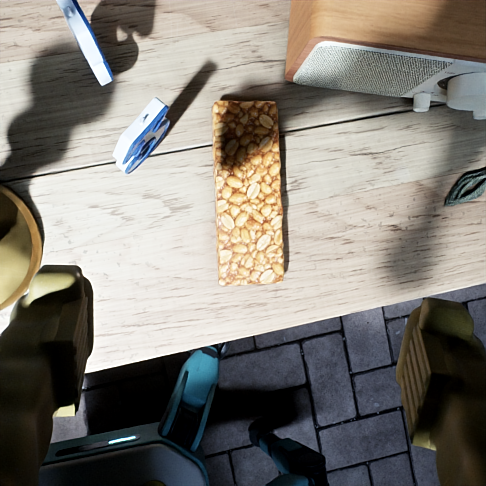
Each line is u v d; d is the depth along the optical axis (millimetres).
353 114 353
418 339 159
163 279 338
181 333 340
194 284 340
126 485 715
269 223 331
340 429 1188
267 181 331
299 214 349
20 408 115
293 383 1171
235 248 329
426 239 361
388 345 1200
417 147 359
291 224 348
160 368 1133
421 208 360
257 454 1164
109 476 712
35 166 326
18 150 325
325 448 1184
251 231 330
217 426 1150
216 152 327
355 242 354
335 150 351
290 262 348
